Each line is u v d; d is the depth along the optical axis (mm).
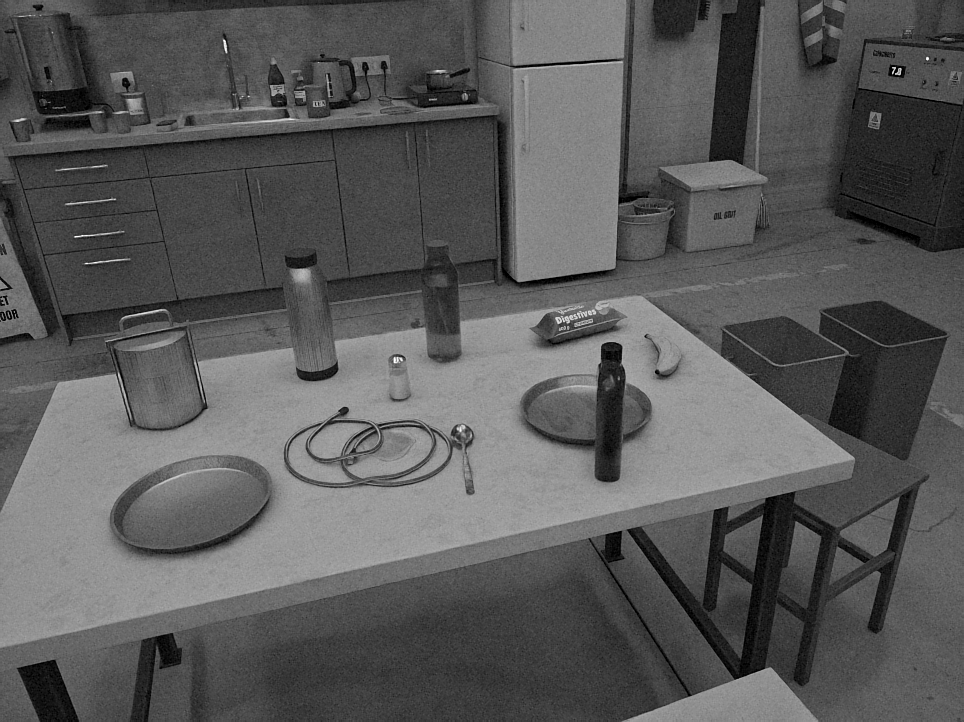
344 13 3805
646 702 1718
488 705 1725
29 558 1083
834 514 1560
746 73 4547
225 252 3581
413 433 1344
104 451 1328
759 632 1443
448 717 1701
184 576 1039
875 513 2276
